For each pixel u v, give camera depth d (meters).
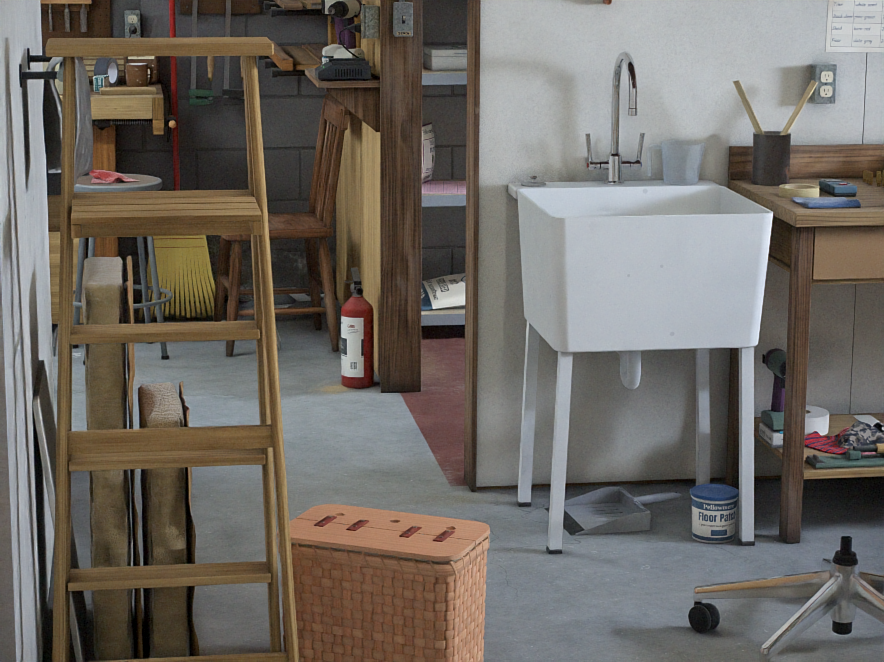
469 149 5.671
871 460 5.391
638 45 5.612
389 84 6.688
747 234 5.139
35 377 4.525
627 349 5.173
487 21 5.537
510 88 5.584
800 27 5.669
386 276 6.818
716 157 5.710
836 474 5.341
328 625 4.374
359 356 6.930
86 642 4.649
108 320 4.336
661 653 4.602
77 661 4.460
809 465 5.386
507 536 5.411
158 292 7.321
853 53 5.706
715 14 5.626
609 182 5.600
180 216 3.532
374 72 6.937
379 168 6.870
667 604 4.912
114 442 3.737
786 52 5.677
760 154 5.591
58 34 8.001
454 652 4.312
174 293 8.306
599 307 5.132
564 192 5.540
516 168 5.632
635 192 5.569
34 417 4.336
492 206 5.644
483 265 5.675
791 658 4.577
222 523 5.506
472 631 4.402
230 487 5.829
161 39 3.812
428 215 8.393
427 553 4.254
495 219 5.653
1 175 3.480
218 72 8.148
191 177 8.220
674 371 5.821
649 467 5.869
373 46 6.945
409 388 6.909
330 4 7.006
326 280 7.430
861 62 5.715
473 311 5.686
